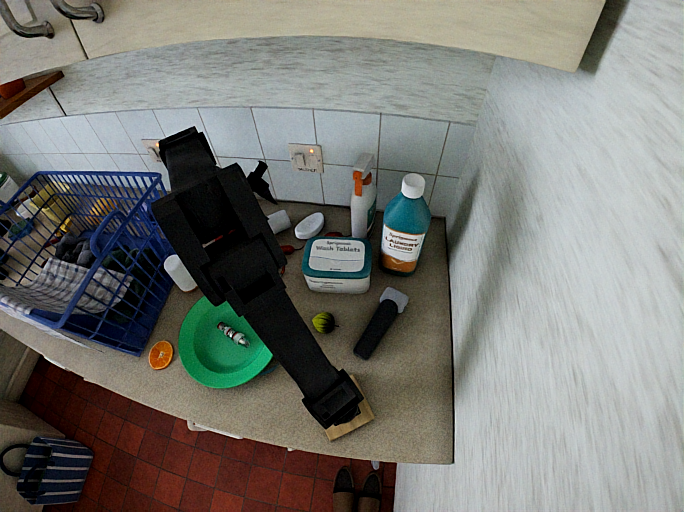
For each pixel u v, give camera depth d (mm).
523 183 337
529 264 303
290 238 719
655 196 140
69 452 723
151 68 503
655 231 138
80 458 767
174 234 201
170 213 196
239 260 237
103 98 557
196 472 924
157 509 778
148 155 701
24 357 974
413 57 477
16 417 679
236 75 523
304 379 320
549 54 185
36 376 1000
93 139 657
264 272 255
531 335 274
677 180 123
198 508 823
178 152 301
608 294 174
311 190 765
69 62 200
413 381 508
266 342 278
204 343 517
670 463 90
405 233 532
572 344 205
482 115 526
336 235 709
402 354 543
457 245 637
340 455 414
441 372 522
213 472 938
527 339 280
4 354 855
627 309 153
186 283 566
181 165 265
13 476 502
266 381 488
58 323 285
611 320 167
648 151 146
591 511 127
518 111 361
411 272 649
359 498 910
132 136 647
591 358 179
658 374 118
